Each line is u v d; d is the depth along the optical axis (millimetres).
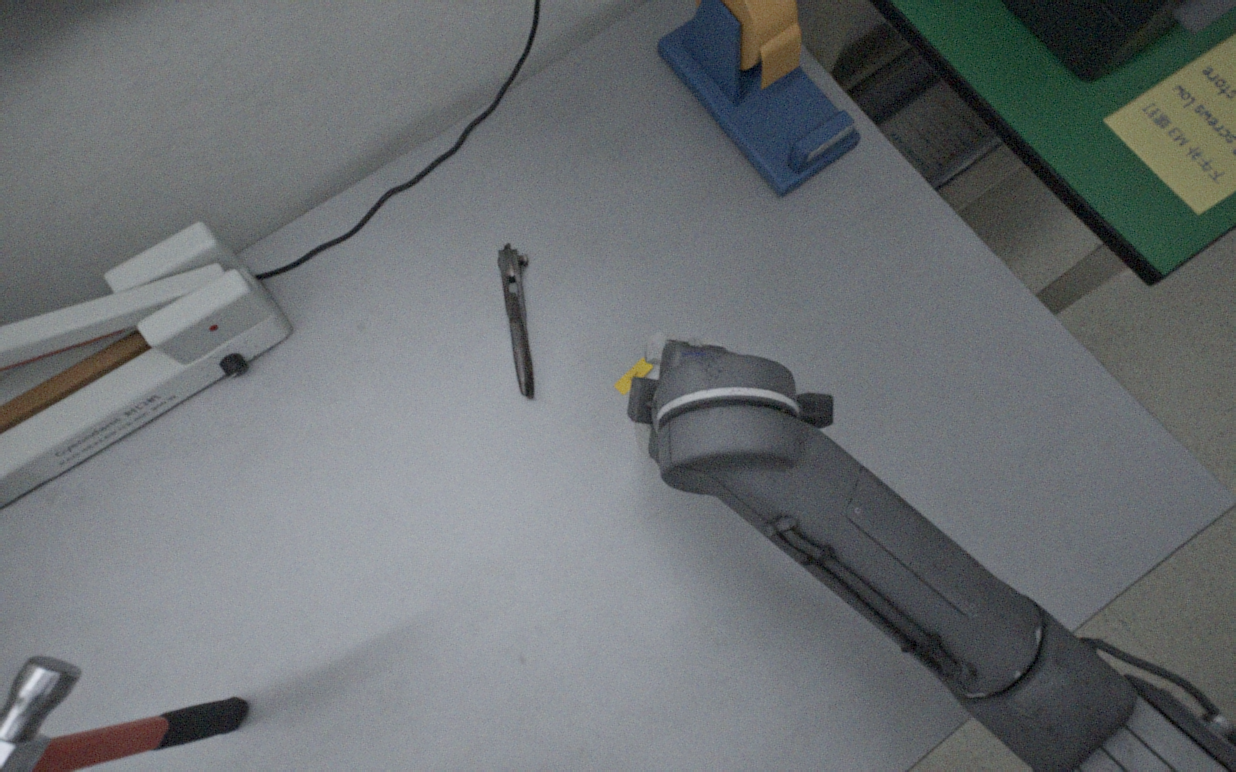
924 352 914
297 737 803
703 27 924
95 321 753
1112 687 555
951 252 946
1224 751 533
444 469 871
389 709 810
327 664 819
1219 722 564
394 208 948
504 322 915
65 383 810
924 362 911
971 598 543
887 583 536
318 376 895
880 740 811
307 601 834
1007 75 1064
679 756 803
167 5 693
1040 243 1830
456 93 993
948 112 1683
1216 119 1049
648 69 1002
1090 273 1122
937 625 544
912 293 932
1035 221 1844
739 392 509
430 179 958
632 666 823
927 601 540
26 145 722
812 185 965
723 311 923
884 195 963
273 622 829
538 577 843
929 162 1654
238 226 950
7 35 644
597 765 800
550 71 999
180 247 796
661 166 969
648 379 651
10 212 766
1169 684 1601
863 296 930
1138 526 869
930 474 879
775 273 936
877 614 550
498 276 929
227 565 842
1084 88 1060
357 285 923
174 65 739
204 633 826
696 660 826
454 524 856
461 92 997
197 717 713
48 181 761
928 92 1695
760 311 923
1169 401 1742
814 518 524
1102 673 558
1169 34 1080
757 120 961
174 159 820
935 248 947
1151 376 1756
